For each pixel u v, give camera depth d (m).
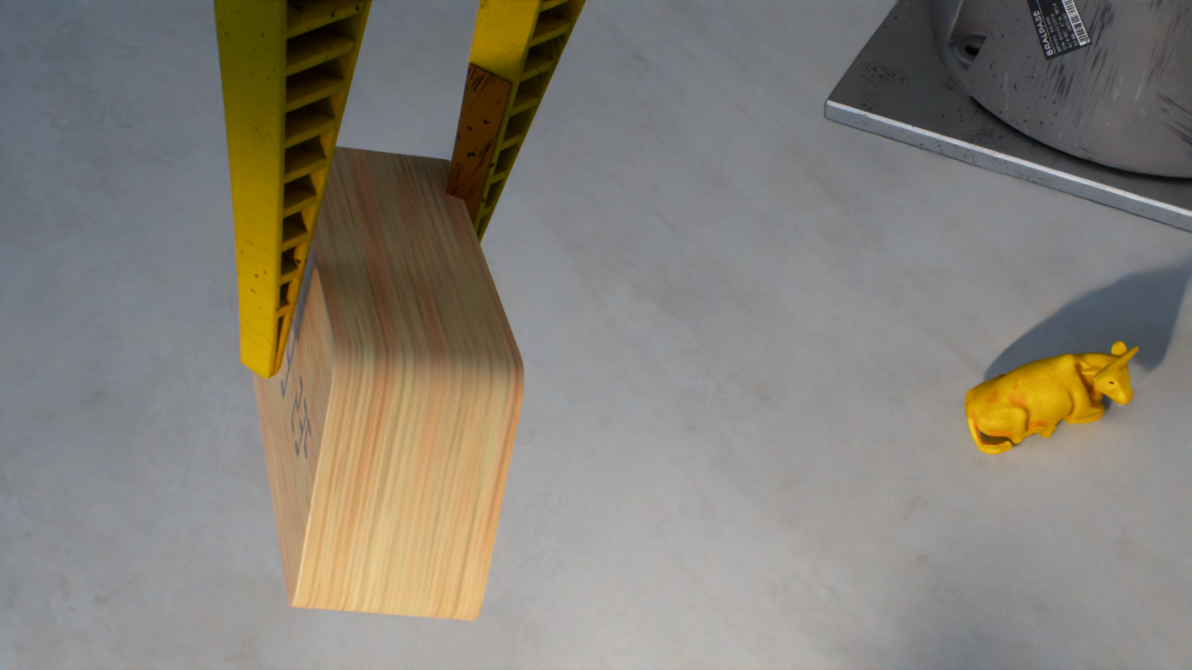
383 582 0.661
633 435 1.200
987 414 1.193
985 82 1.353
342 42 0.643
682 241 1.297
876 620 1.126
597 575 1.139
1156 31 1.293
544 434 1.199
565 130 1.355
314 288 0.682
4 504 1.156
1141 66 1.302
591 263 1.283
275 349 0.683
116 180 1.315
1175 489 1.188
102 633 1.106
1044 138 1.335
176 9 1.417
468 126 0.739
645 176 1.331
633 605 1.128
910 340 1.252
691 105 1.373
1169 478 1.193
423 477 0.652
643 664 1.105
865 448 1.200
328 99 0.654
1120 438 1.210
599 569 1.142
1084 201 1.329
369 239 0.706
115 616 1.113
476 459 0.654
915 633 1.122
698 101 1.376
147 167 1.323
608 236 1.297
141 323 1.242
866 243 1.300
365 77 1.381
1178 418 1.220
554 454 1.190
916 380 1.232
